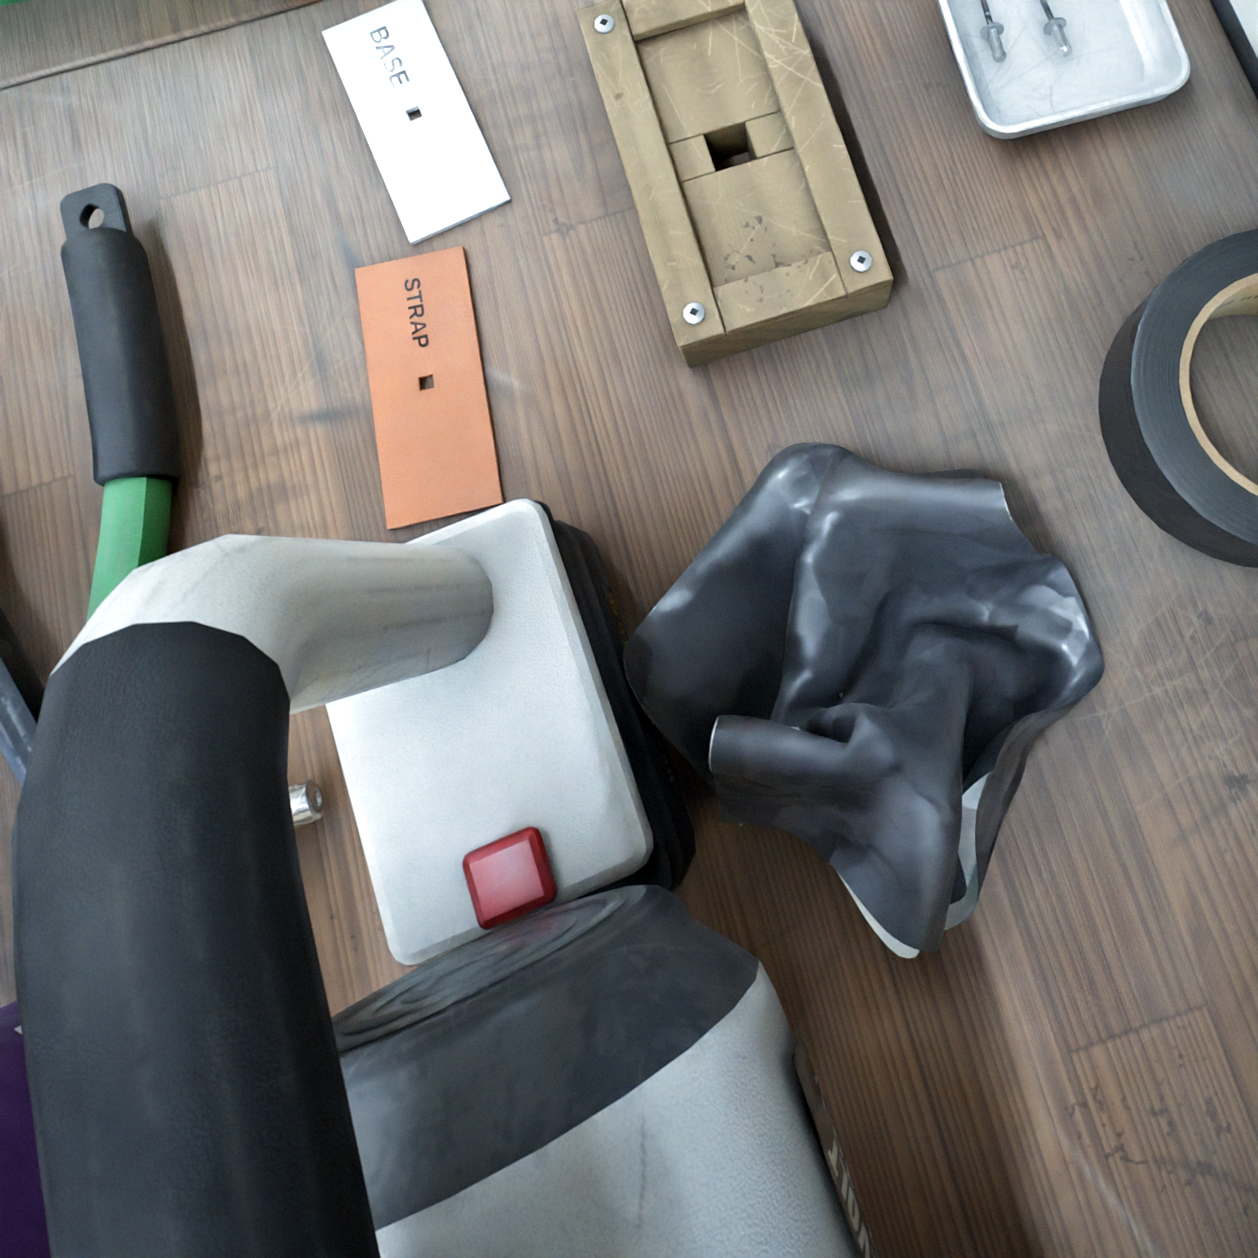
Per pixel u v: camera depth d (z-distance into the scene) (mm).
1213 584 420
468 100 482
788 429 440
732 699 400
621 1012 229
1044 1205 370
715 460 437
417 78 482
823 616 383
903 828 351
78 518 438
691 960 249
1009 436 437
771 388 444
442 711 333
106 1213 141
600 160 473
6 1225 277
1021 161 468
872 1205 371
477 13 493
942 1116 377
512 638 338
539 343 452
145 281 446
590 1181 206
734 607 410
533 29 490
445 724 332
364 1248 152
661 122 444
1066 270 454
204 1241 141
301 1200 147
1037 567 407
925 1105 378
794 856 399
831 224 424
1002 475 433
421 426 441
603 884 322
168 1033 148
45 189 475
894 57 482
